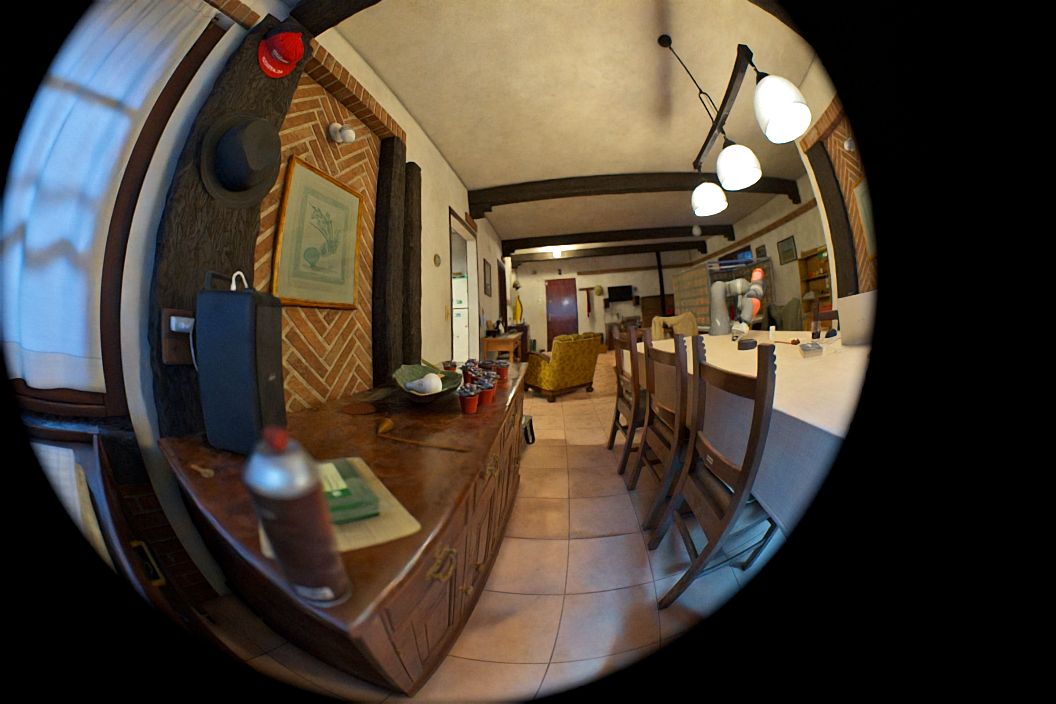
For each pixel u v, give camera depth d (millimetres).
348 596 104
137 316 376
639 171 2441
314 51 804
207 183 477
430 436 518
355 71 1243
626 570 374
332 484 264
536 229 4756
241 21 512
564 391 2841
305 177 934
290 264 866
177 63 375
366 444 464
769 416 192
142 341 380
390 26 1075
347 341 1131
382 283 1324
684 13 512
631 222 4092
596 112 1688
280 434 136
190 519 304
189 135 463
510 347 3132
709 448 386
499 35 1134
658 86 1204
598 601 275
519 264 6669
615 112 1632
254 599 154
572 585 410
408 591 170
